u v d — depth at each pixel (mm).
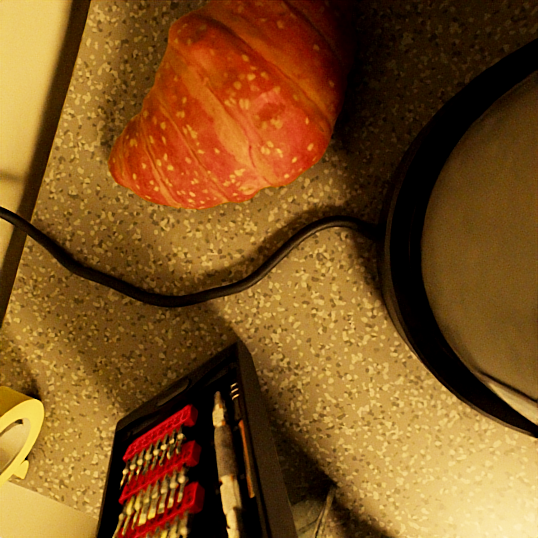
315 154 162
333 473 204
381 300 192
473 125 143
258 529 138
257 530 138
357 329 195
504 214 101
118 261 208
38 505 439
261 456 142
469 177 123
